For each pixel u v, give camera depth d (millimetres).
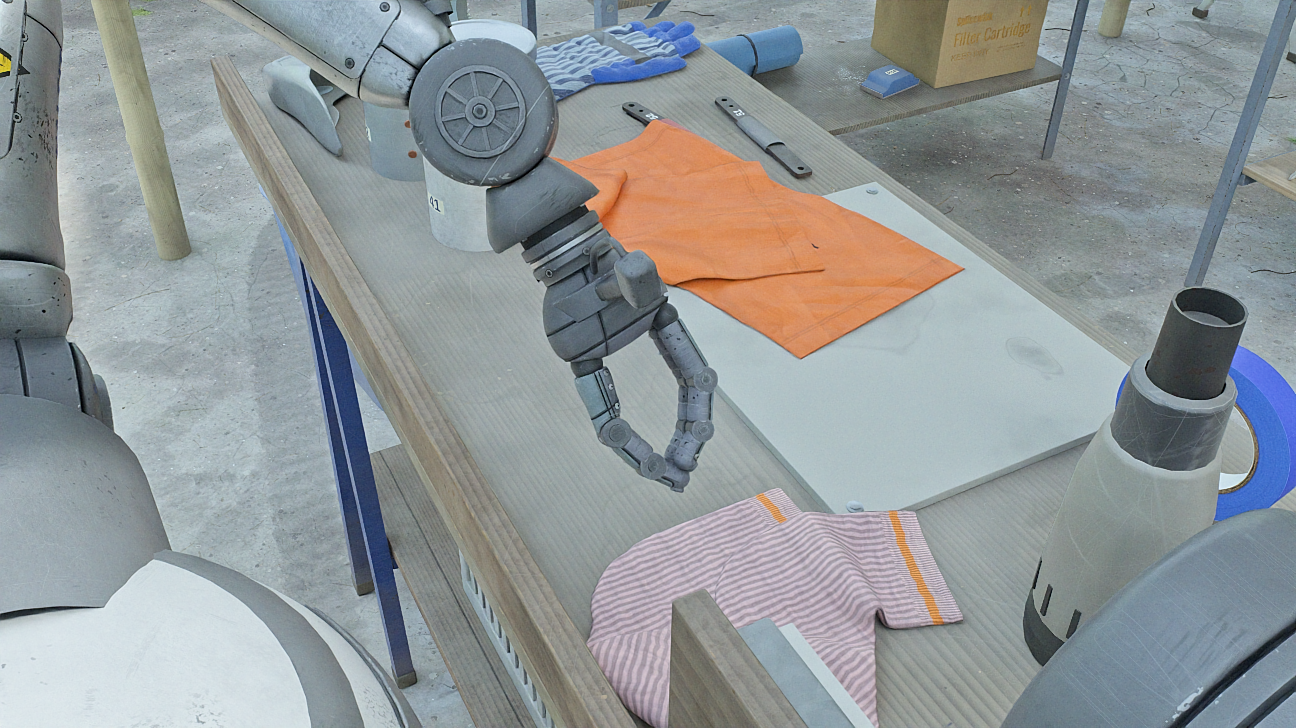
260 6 488
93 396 443
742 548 783
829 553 760
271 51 3366
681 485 538
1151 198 2744
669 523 812
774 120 1296
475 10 3621
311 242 1019
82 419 405
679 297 1011
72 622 321
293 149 1235
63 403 429
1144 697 197
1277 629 195
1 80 448
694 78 1380
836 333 967
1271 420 743
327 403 1505
